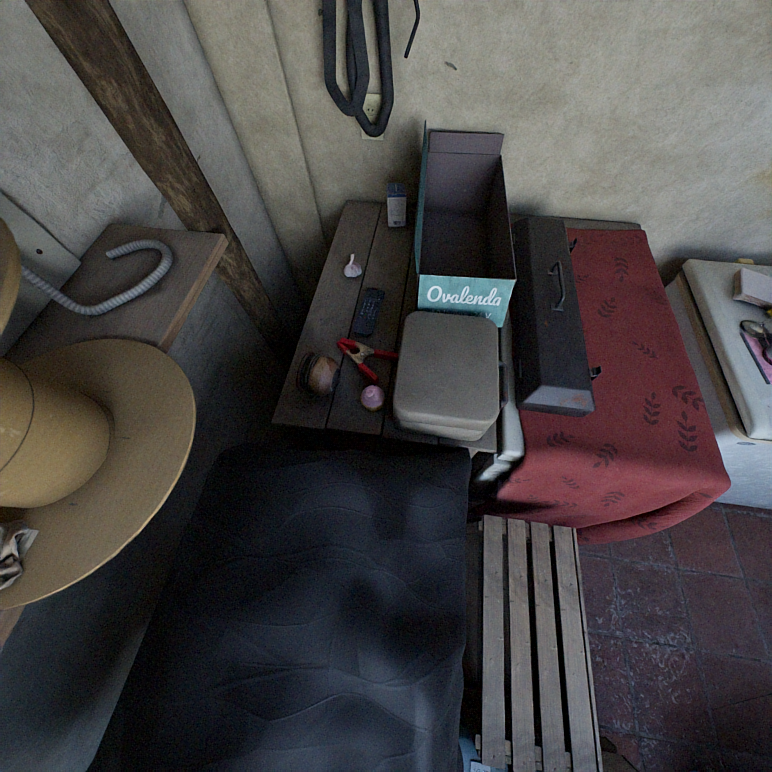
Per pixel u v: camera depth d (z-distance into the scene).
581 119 0.886
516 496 0.896
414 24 0.719
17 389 0.331
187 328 0.918
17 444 0.329
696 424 0.764
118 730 0.383
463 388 0.666
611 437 0.749
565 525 1.135
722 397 0.909
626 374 0.831
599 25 0.728
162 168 0.533
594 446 0.738
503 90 0.854
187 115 0.828
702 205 1.041
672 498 0.754
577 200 1.083
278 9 0.778
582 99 0.848
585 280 0.988
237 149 1.043
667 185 1.003
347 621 0.406
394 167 1.071
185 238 0.638
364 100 0.862
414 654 0.431
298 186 1.157
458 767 0.512
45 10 0.372
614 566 1.437
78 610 0.697
